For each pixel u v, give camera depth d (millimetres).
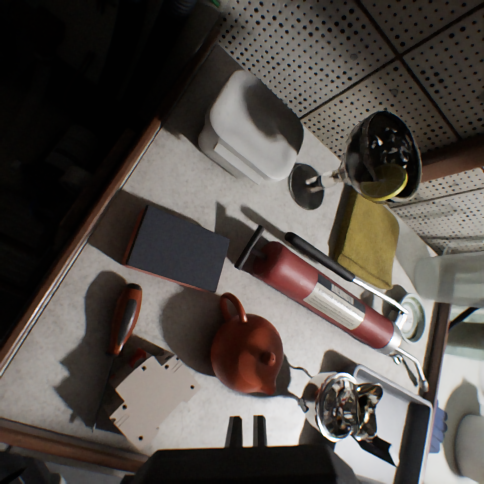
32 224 749
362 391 363
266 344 374
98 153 851
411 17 394
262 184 485
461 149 503
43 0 568
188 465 159
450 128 508
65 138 736
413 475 564
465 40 393
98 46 619
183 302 395
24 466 845
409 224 769
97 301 343
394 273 642
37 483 855
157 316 376
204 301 411
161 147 404
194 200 420
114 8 528
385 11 399
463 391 968
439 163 536
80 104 774
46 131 790
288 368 471
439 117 497
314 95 550
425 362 666
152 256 351
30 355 305
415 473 563
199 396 392
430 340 686
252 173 390
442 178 603
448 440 892
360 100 524
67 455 291
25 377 301
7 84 639
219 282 426
